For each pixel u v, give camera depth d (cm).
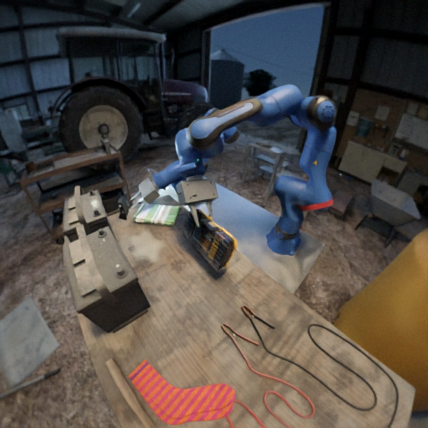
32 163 126.1
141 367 36.9
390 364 49.4
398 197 187.3
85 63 547.6
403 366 43.0
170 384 34.4
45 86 494.1
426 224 222.2
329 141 51.6
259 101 45.1
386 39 210.2
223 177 316.1
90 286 35.3
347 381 31.8
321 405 28.2
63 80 529.8
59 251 155.1
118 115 285.3
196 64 698.3
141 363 37.7
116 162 318.7
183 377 36.2
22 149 513.2
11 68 367.3
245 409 29.8
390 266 77.5
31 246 155.1
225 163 379.7
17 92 429.9
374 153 306.9
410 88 224.0
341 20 256.9
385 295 67.7
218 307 53.7
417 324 43.1
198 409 29.6
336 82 351.1
